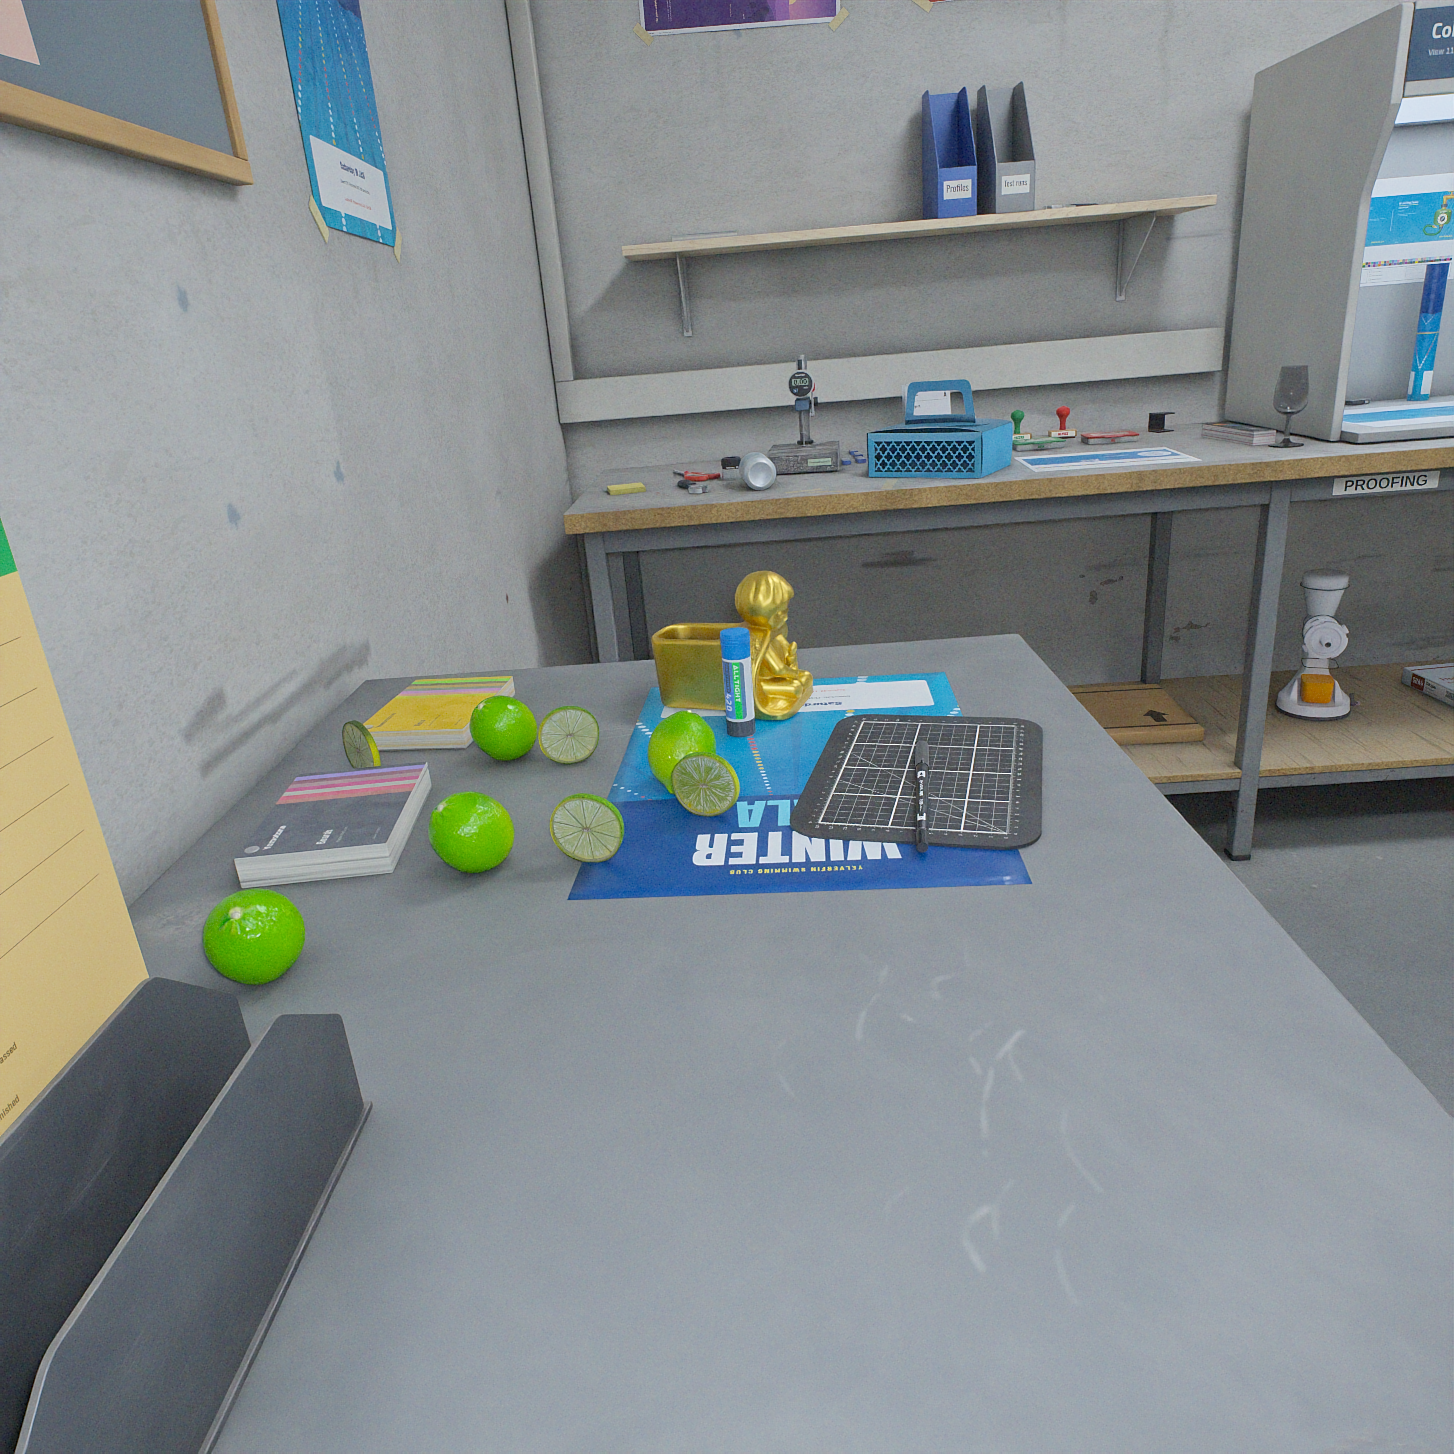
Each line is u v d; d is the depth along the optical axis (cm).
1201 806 258.0
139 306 82.0
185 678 84.9
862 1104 48.4
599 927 64.7
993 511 205.9
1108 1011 53.3
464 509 170.8
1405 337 249.0
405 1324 39.4
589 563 210.4
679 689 99.1
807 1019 54.6
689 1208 43.5
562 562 254.5
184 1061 43.4
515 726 88.6
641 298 256.6
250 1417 36.4
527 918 66.3
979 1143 45.6
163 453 83.9
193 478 88.2
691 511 203.4
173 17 87.8
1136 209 227.6
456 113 183.0
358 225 130.4
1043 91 239.8
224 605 91.9
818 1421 34.7
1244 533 275.2
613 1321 38.8
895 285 254.8
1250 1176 42.8
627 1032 54.7
